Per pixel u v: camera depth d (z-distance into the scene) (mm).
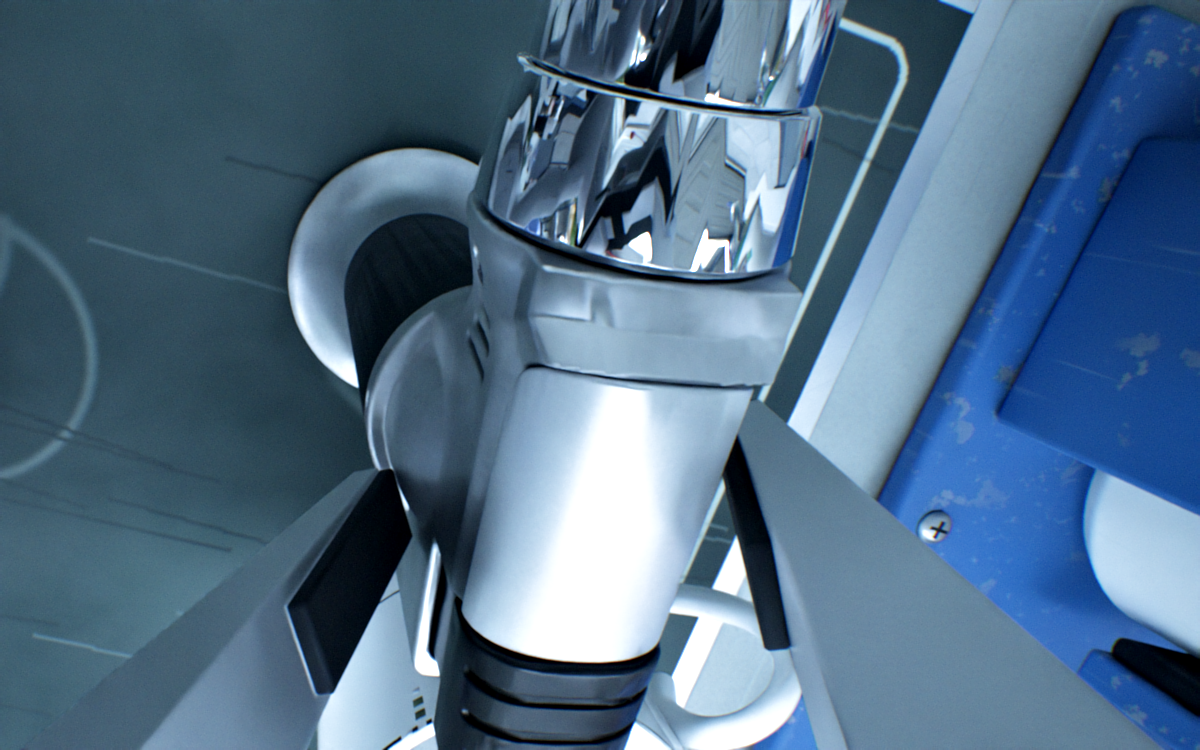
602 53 61
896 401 240
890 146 217
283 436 223
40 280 204
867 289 228
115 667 238
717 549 247
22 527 222
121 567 229
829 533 61
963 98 215
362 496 101
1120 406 200
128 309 209
